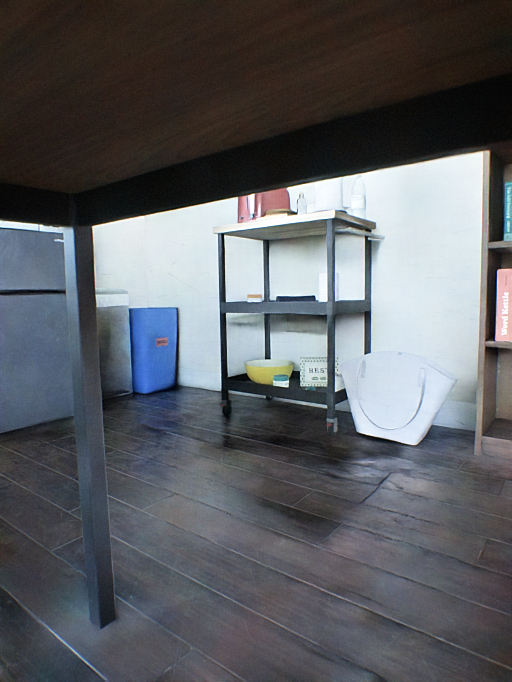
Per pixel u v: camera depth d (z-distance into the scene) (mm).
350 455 1560
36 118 390
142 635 737
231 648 707
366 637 723
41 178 588
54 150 478
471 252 1752
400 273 1936
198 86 339
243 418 2060
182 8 243
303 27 264
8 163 517
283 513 1155
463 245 1767
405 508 1164
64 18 248
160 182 561
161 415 2137
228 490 1300
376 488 1290
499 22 258
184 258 2750
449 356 1841
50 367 1911
